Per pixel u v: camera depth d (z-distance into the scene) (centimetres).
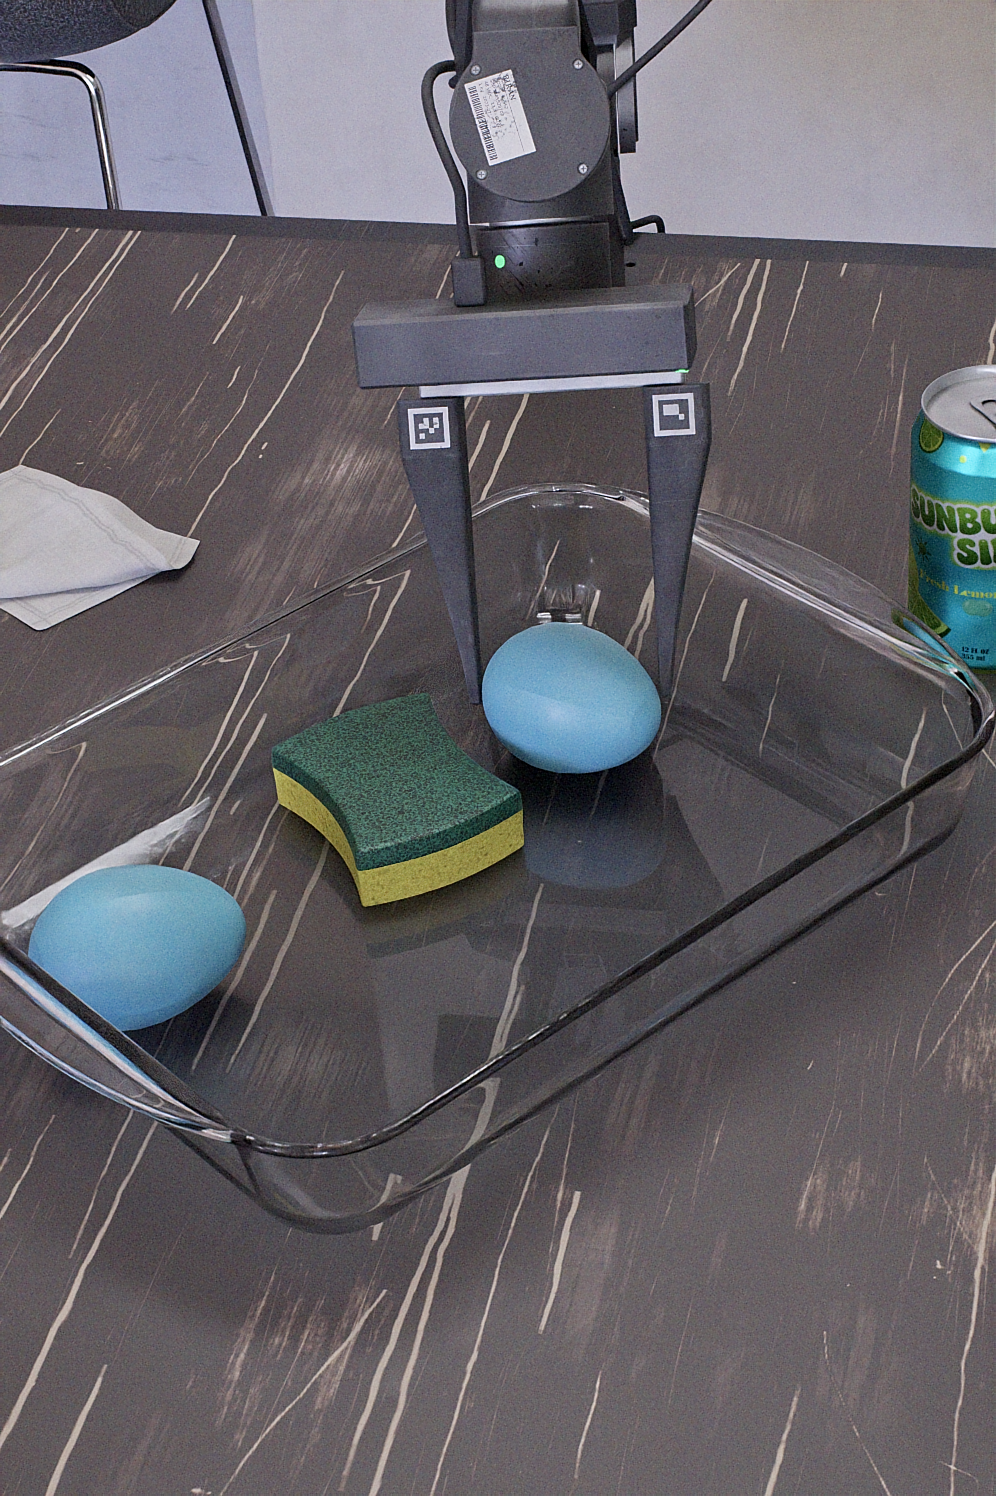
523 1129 101.7
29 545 131.8
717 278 151.2
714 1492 88.6
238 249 157.6
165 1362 94.2
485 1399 92.1
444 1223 98.4
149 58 292.6
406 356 107.4
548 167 105.0
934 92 238.9
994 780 115.8
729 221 250.0
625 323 105.8
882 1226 96.9
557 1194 99.1
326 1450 90.9
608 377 113.6
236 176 298.4
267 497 136.8
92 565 131.3
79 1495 90.1
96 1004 103.2
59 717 123.6
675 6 239.5
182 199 301.4
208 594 130.4
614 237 144.3
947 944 108.1
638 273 151.3
